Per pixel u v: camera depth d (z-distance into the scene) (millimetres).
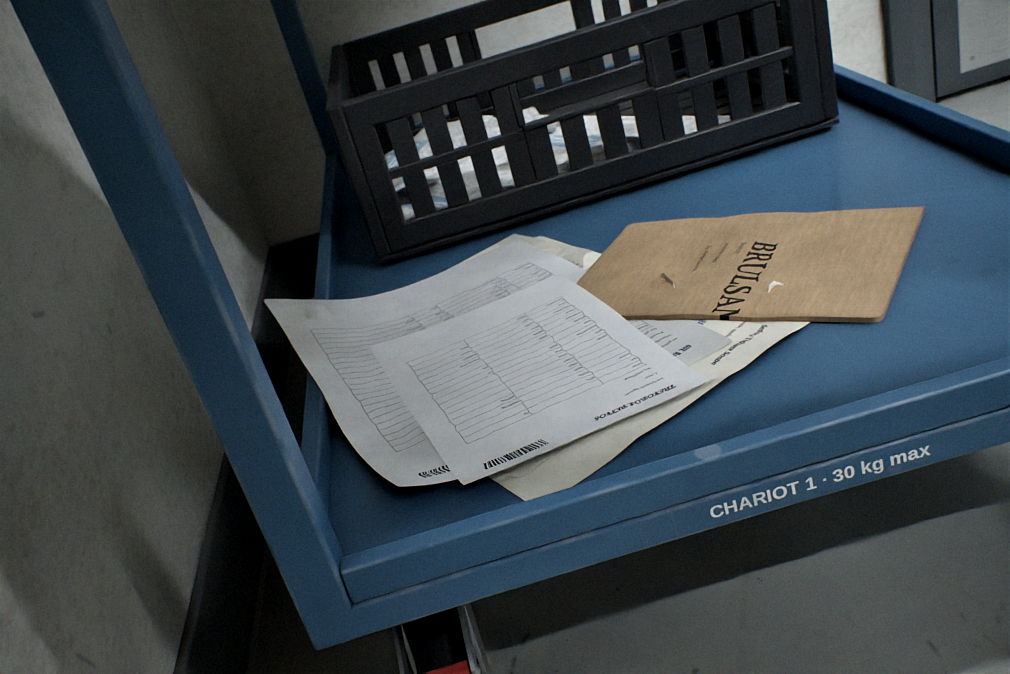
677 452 510
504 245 819
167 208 385
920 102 796
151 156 377
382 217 827
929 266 608
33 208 598
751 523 693
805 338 574
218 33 1146
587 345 629
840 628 595
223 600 691
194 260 395
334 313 745
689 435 521
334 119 790
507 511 471
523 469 531
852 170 767
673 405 546
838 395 517
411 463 561
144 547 608
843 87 915
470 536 466
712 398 545
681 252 708
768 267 653
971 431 477
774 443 466
